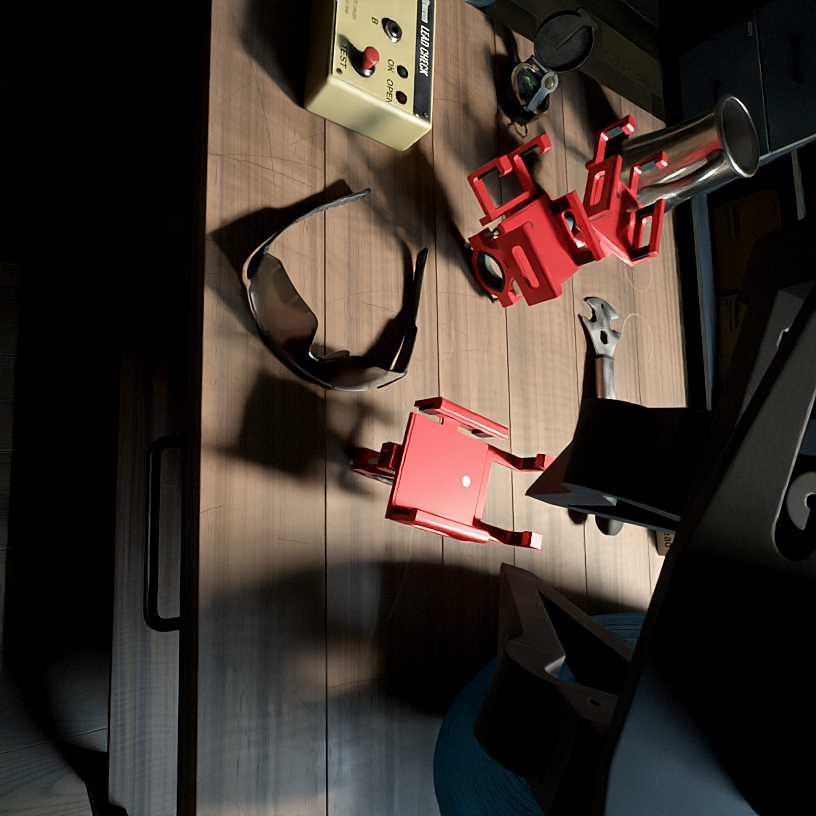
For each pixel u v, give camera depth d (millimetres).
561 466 151
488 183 539
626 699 72
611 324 632
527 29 1812
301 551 395
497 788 359
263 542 380
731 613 73
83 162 1026
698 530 73
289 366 403
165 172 752
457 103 525
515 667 114
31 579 924
